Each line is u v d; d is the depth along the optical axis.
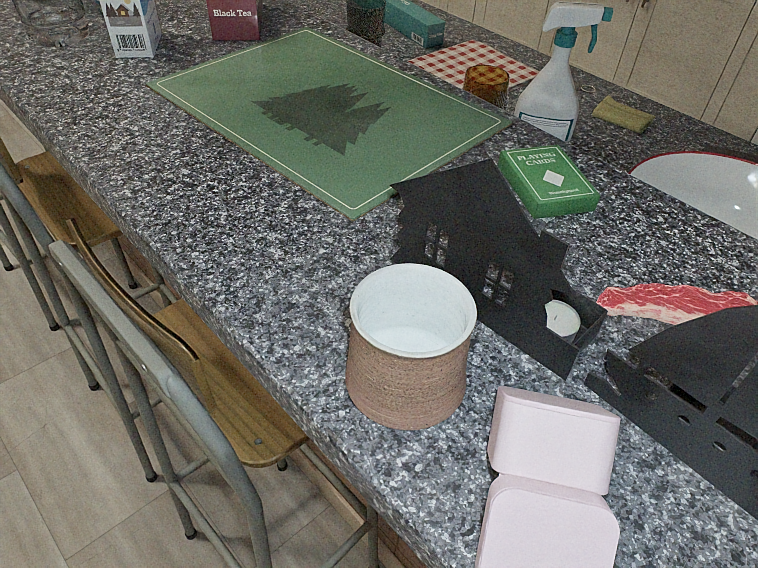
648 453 0.395
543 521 0.304
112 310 0.632
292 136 0.644
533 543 0.305
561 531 0.303
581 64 2.940
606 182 0.614
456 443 0.395
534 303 0.417
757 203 0.834
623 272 0.519
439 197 0.433
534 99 0.984
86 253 0.660
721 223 0.573
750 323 0.311
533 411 0.327
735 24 2.357
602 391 0.421
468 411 0.413
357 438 0.395
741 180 0.837
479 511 0.363
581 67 2.939
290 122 0.664
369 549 1.287
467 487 0.373
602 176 0.622
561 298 0.472
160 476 1.536
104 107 0.681
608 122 1.096
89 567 1.374
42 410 1.659
